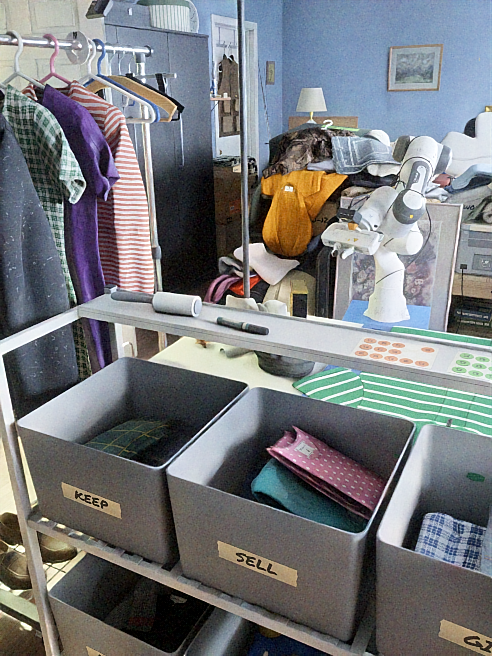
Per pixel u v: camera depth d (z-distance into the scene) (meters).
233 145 5.881
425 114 5.890
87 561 1.539
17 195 1.222
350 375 1.542
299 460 1.189
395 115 6.025
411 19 5.657
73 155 1.348
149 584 1.616
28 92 1.622
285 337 1.186
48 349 1.388
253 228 3.824
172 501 1.084
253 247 3.449
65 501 1.255
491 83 5.531
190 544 1.107
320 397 1.436
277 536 0.986
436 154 2.031
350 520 1.140
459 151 3.804
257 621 1.080
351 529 1.116
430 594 0.885
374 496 1.177
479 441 1.162
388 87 5.943
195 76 4.144
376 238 1.832
